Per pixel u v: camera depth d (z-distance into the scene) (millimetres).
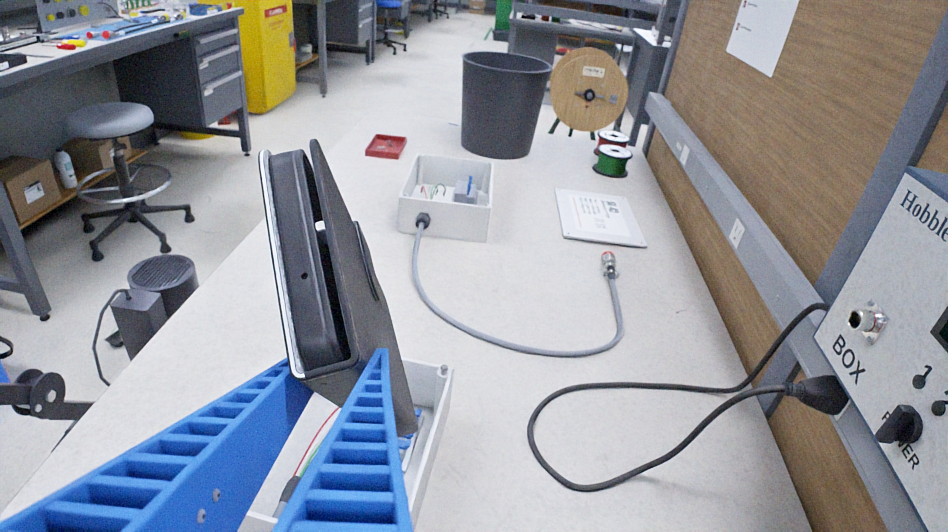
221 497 101
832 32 570
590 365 640
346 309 146
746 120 785
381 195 974
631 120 4891
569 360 644
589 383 605
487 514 460
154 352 579
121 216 2277
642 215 1019
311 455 454
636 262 863
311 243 156
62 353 1716
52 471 437
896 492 339
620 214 990
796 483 527
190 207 2510
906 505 327
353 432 111
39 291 1778
